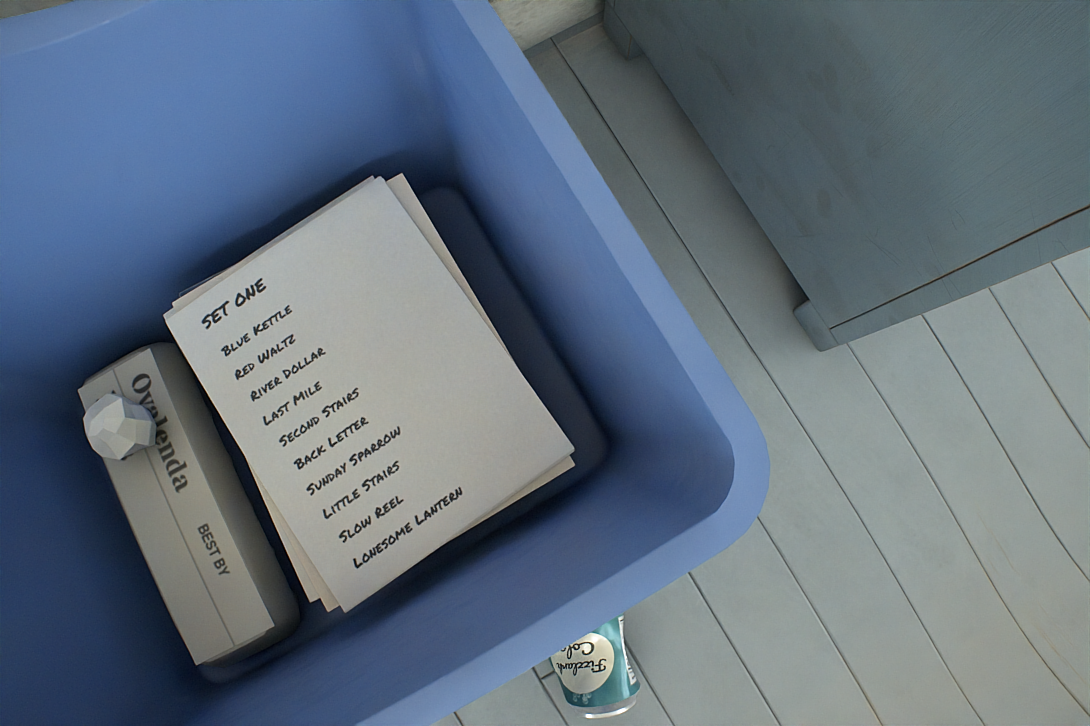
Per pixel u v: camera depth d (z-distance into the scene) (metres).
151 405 0.552
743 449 0.292
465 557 0.552
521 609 0.311
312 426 0.502
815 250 0.533
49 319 0.501
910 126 0.357
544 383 0.624
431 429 0.502
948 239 0.379
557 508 0.528
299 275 0.520
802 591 0.599
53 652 0.469
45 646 0.467
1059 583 0.599
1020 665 0.587
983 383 0.629
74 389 0.605
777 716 0.581
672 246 0.649
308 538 0.489
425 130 0.556
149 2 0.328
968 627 0.592
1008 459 0.617
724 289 0.643
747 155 0.551
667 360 0.314
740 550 0.604
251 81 0.413
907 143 0.367
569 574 0.323
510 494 0.495
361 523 0.491
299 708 0.350
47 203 0.403
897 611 0.595
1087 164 0.269
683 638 0.592
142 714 0.501
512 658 0.279
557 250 0.403
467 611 0.366
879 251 0.452
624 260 0.306
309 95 0.454
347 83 0.464
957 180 0.346
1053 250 0.307
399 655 0.353
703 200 0.657
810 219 0.514
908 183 0.386
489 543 0.551
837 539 0.606
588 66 0.679
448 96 0.460
